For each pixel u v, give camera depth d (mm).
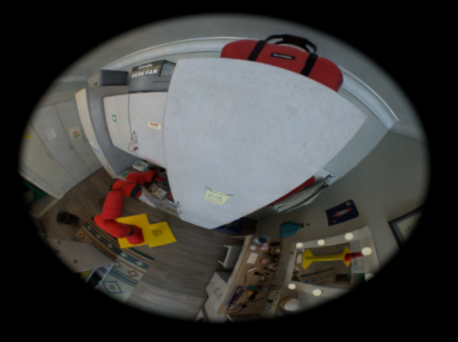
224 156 311
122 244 394
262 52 119
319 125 168
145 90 412
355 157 523
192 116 241
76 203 780
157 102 345
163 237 1120
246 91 165
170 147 343
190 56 314
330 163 664
